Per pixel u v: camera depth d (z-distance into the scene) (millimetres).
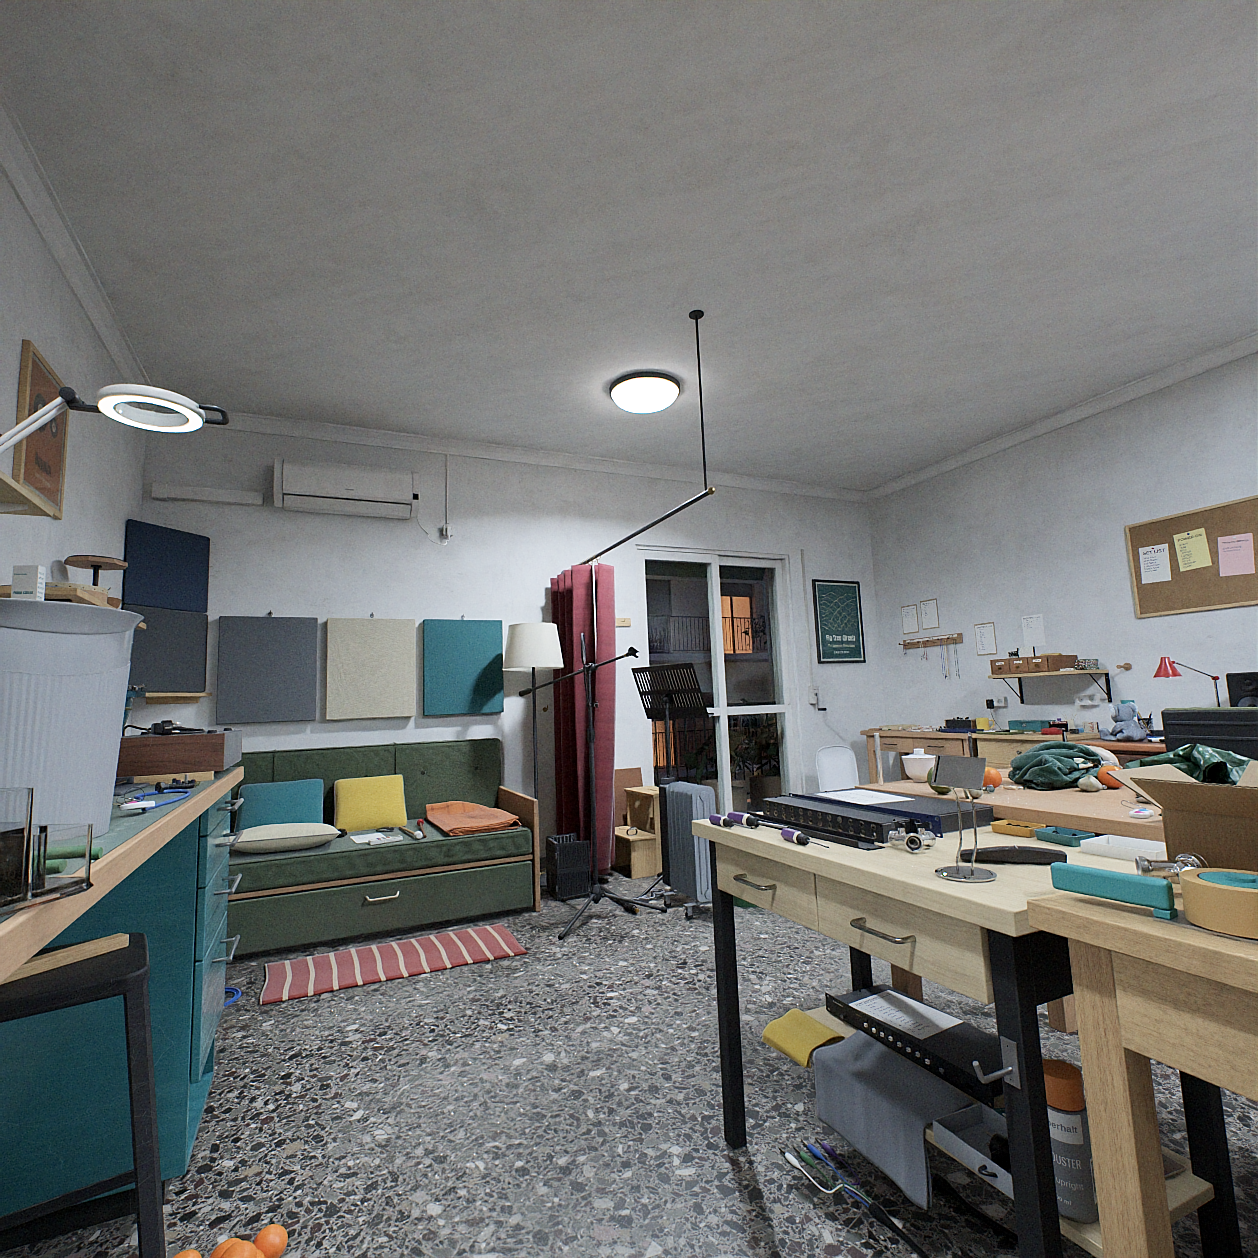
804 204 2439
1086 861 1162
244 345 3215
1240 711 2690
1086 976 859
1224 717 2736
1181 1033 757
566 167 2228
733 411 4171
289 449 4076
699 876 3273
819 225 2551
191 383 3558
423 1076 1943
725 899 1646
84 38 1747
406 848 3233
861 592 5831
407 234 2511
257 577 3917
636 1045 2071
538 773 4457
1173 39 1868
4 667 758
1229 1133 1562
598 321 3132
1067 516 4387
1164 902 798
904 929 1115
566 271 2762
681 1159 1548
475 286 2836
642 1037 2119
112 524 3203
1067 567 4382
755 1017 2222
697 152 2188
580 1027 2201
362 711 4009
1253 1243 1256
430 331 3159
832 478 5538
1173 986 765
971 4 1750
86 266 2595
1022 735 4130
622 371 3613
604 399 3936
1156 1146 823
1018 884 1043
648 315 3099
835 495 5822
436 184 2278
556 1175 1512
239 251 2567
